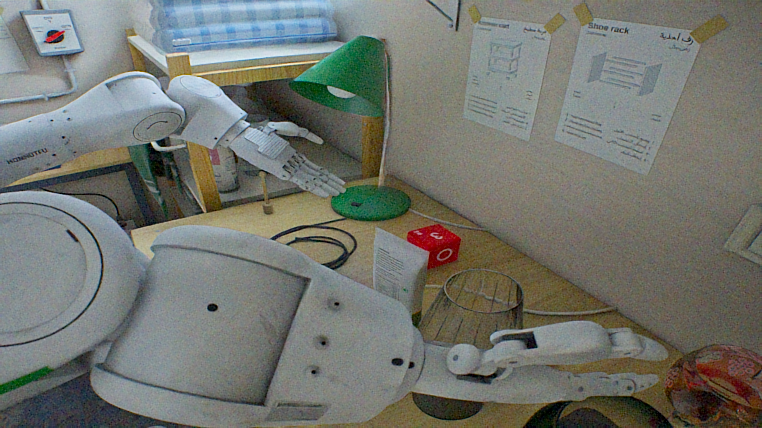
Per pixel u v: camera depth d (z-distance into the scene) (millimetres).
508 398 206
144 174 1079
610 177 554
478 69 673
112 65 1364
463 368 193
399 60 835
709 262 473
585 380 226
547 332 185
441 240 687
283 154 640
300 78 615
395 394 182
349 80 603
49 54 1195
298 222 831
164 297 164
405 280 495
